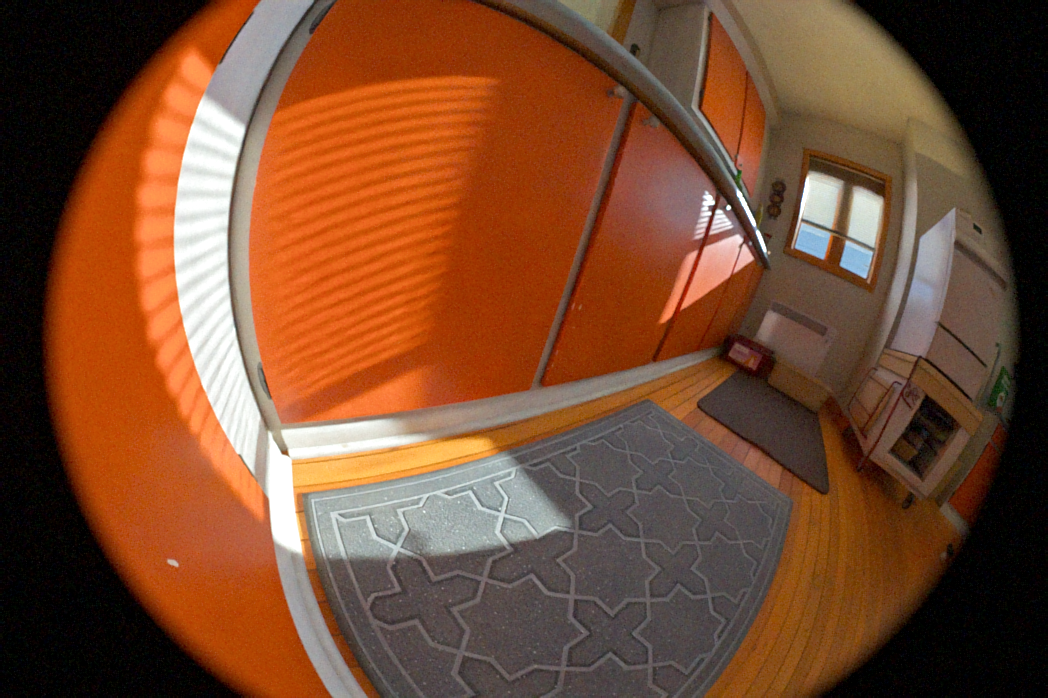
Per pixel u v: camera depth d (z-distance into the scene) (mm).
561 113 304
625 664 128
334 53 113
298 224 211
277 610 64
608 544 337
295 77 108
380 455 409
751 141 1094
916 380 330
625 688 88
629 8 497
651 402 822
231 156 114
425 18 129
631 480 488
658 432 670
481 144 280
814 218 1258
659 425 704
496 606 214
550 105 288
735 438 710
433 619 175
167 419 59
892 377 529
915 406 319
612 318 630
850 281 1080
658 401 850
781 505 416
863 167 704
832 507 376
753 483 501
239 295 208
